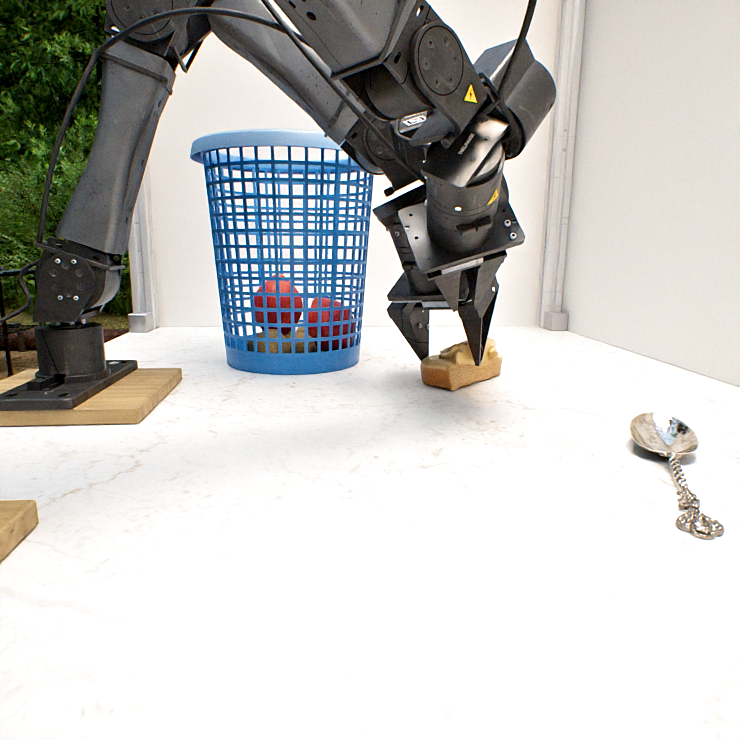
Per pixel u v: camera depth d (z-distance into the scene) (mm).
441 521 354
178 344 980
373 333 1130
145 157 581
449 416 575
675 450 475
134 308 1137
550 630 253
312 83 559
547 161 1191
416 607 269
